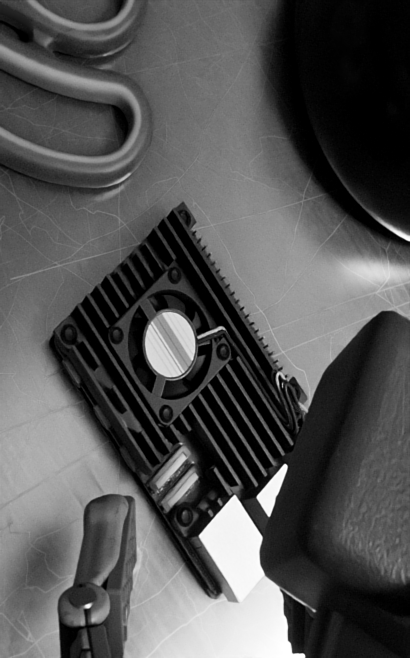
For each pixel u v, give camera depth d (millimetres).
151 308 315
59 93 339
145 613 324
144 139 336
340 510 103
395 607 103
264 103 363
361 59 323
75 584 235
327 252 361
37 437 323
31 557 317
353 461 104
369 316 362
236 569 313
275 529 115
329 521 103
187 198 349
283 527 111
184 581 329
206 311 320
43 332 329
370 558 102
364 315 362
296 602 233
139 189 345
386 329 109
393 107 320
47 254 333
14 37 341
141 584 325
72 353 311
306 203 362
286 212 359
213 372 318
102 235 339
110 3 352
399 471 105
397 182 334
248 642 332
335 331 358
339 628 116
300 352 353
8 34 331
